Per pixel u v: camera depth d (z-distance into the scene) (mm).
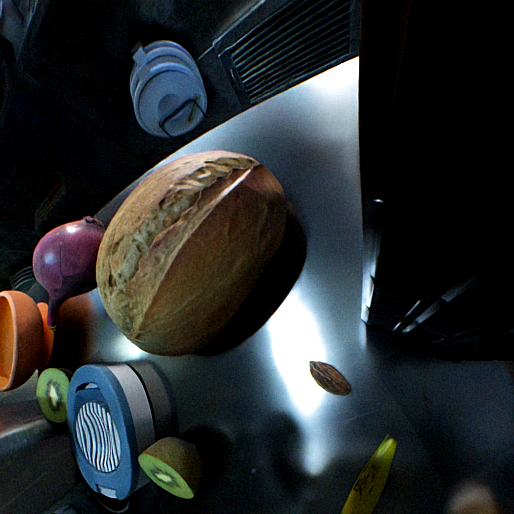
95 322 188
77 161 323
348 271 111
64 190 393
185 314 106
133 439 197
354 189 76
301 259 116
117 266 85
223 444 202
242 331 154
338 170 70
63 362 226
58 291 131
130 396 189
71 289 133
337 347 138
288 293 131
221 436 199
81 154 301
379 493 169
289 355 151
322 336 138
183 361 179
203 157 52
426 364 121
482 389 111
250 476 206
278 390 166
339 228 96
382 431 152
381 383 138
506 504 132
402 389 134
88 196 531
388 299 68
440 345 105
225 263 88
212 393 184
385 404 143
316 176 77
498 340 51
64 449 254
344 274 113
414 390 131
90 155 321
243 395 176
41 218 477
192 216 66
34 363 205
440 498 154
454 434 132
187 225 69
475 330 55
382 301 72
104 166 398
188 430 208
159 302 97
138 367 196
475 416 120
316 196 87
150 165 483
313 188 83
